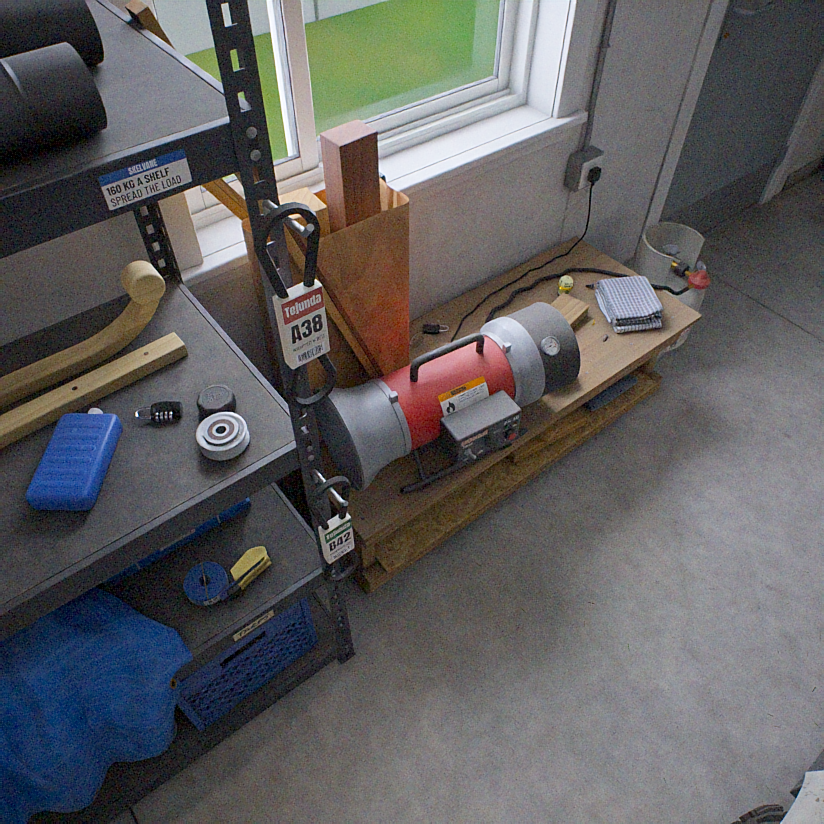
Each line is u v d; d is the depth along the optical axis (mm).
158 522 932
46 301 1233
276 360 1511
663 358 2444
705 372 2398
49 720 1028
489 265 2057
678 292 2078
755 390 2342
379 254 1366
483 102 1814
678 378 2378
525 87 1819
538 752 1573
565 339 1515
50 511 943
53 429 1041
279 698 1597
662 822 1477
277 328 838
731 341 2506
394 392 1373
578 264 2107
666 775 1540
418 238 1777
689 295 2186
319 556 1282
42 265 1187
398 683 1678
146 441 1027
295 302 750
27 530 923
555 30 1663
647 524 1984
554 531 1967
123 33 784
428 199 1710
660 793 1515
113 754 1267
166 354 1118
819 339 2524
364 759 1562
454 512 1813
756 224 3016
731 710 1635
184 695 1344
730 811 1490
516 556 1913
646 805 1499
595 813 1489
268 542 1375
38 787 1094
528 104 1852
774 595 1836
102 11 833
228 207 1246
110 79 699
